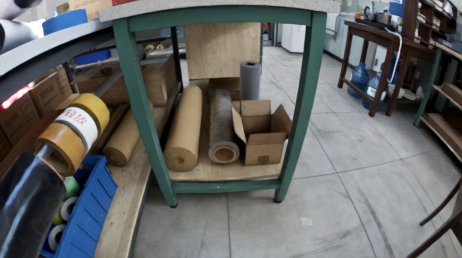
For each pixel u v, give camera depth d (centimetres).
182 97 103.2
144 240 65.1
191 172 75.7
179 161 74.1
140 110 50.4
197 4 34.2
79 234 40.4
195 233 68.7
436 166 75.2
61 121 30.3
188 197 83.7
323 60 266.3
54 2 248.6
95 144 84.6
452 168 67.9
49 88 134.5
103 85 46.3
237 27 96.2
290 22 38.6
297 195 80.9
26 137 84.2
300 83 49.6
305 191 82.1
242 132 74.6
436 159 80.0
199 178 73.1
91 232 46.3
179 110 90.9
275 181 72.0
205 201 81.7
